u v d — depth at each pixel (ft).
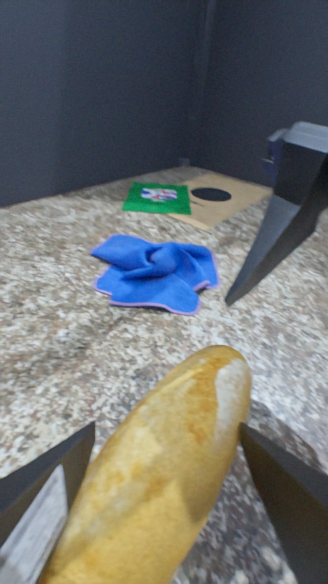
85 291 1.025
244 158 2.384
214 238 1.466
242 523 0.498
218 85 2.220
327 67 1.679
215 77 2.204
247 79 2.041
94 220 1.563
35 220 1.514
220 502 0.522
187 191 2.091
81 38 1.465
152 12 1.693
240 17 1.872
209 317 0.949
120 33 1.611
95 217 1.599
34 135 1.545
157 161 2.484
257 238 0.355
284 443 0.618
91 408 0.657
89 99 1.680
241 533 0.487
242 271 0.357
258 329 0.915
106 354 0.791
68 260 1.196
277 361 0.809
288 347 0.857
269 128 2.107
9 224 1.453
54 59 1.420
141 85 1.916
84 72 1.571
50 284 1.047
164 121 2.280
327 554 0.182
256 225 1.648
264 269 0.381
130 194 1.959
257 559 0.461
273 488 0.253
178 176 2.473
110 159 2.055
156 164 2.495
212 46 2.099
